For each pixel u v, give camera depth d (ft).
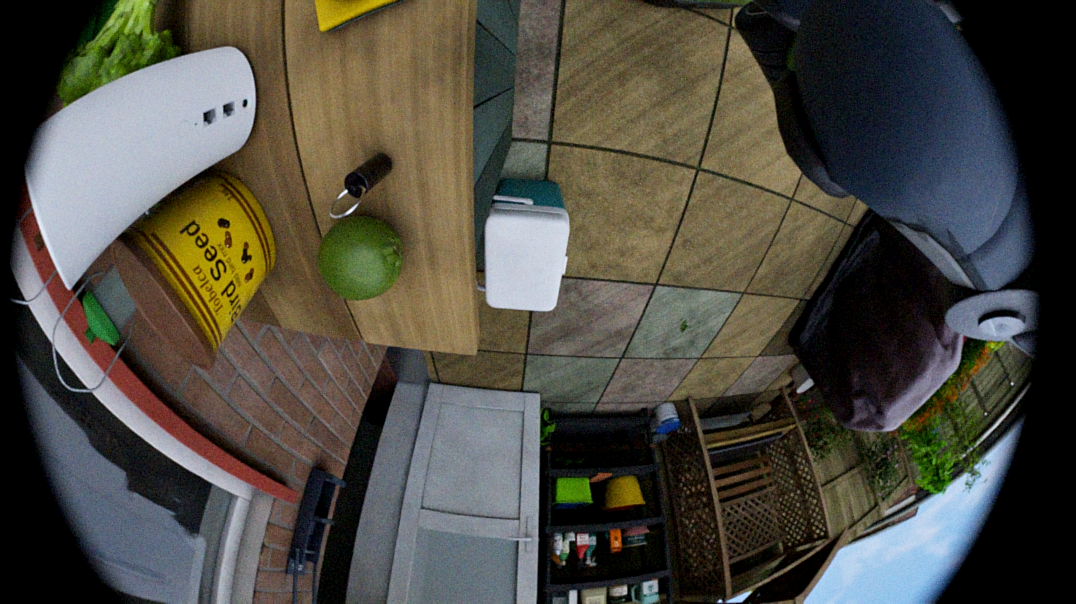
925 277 1.732
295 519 1.675
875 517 3.649
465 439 5.794
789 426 6.025
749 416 8.478
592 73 2.639
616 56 2.477
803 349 4.880
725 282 4.470
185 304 0.375
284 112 0.478
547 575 4.198
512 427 6.124
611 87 2.726
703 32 2.091
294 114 0.487
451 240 0.731
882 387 2.509
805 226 3.553
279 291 0.878
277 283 0.851
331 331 1.008
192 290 0.400
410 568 3.508
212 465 1.111
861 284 3.391
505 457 5.576
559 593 4.152
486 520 4.478
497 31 1.110
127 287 0.319
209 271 0.457
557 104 2.909
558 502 5.594
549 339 5.523
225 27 0.265
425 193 0.646
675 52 2.335
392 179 0.621
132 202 0.179
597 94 2.797
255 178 0.583
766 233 3.757
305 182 0.624
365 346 3.568
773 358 6.062
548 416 6.784
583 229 3.984
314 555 1.630
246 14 0.268
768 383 6.962
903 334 2.199
